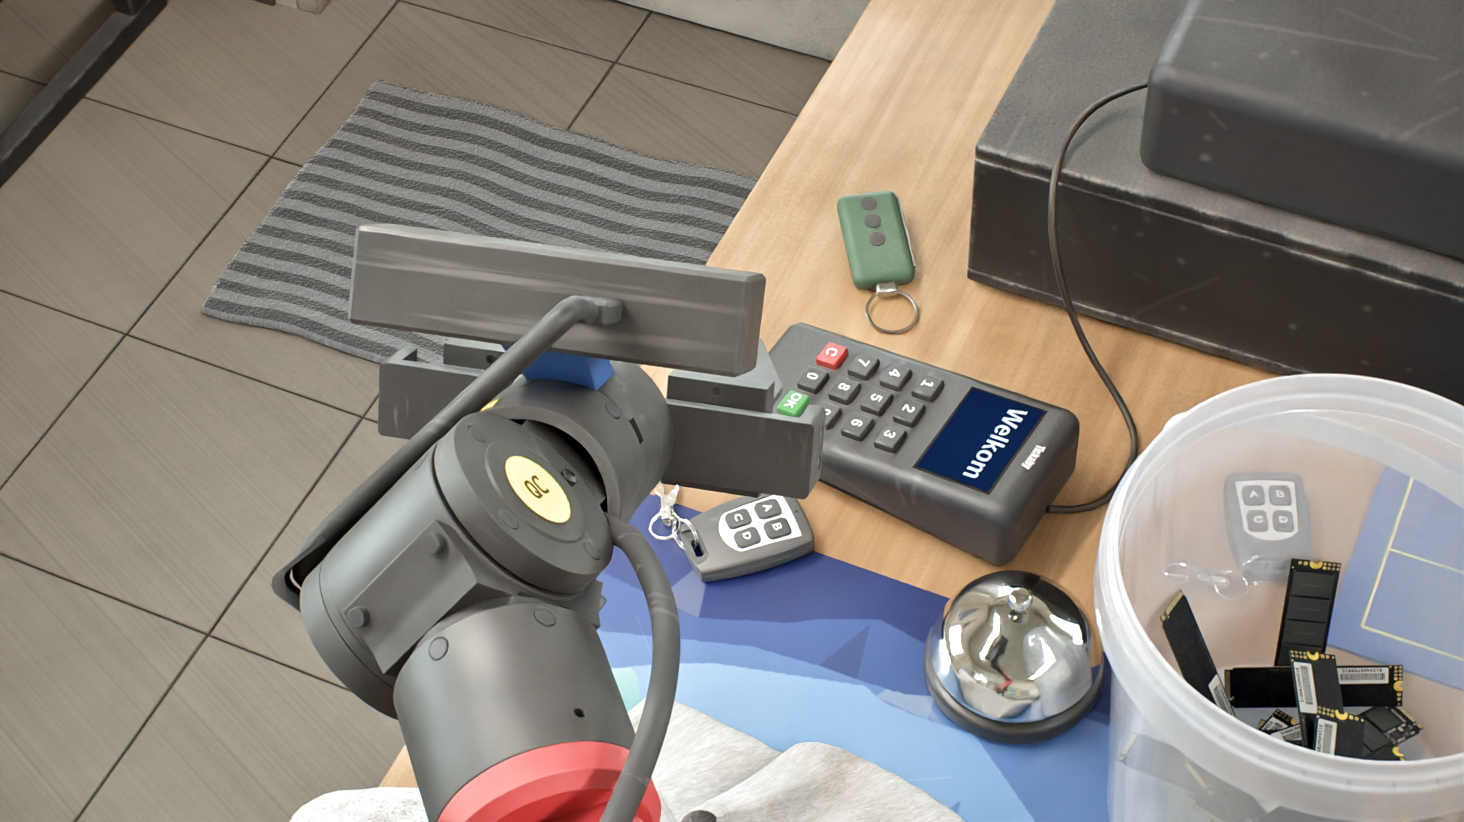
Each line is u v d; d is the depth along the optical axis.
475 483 0.619
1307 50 1.119
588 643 0.611
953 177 1.320
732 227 1.301
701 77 2.792
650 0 2.848
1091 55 1.226
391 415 0.784
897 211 1.280
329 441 2.448
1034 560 1.148
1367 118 1.089
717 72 2.797
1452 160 1.077
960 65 1.380
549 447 0.664
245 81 2.813
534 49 2.834
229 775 2.191
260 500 2.401
